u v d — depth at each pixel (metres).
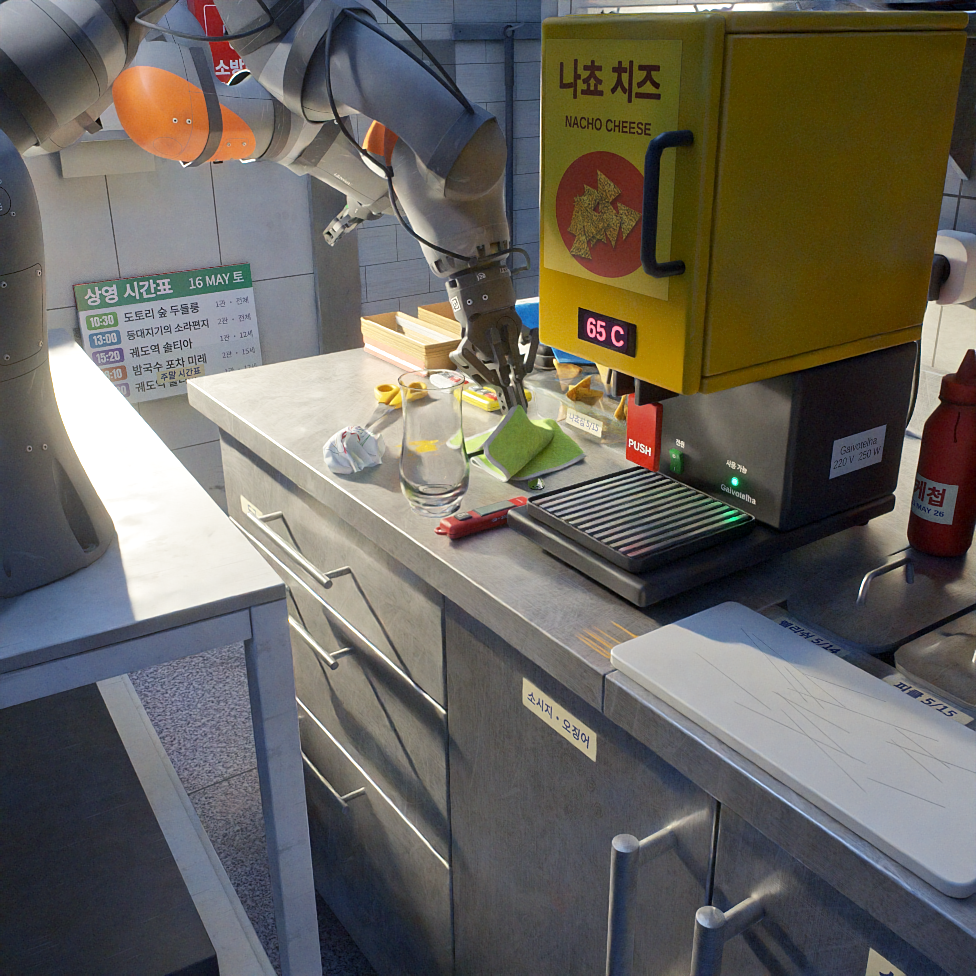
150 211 2.517
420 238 1.173
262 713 1.072
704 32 0.789
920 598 0.968
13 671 0.928
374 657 1.318
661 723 0.828
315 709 1.540
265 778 1.116
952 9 1.033
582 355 0.998
